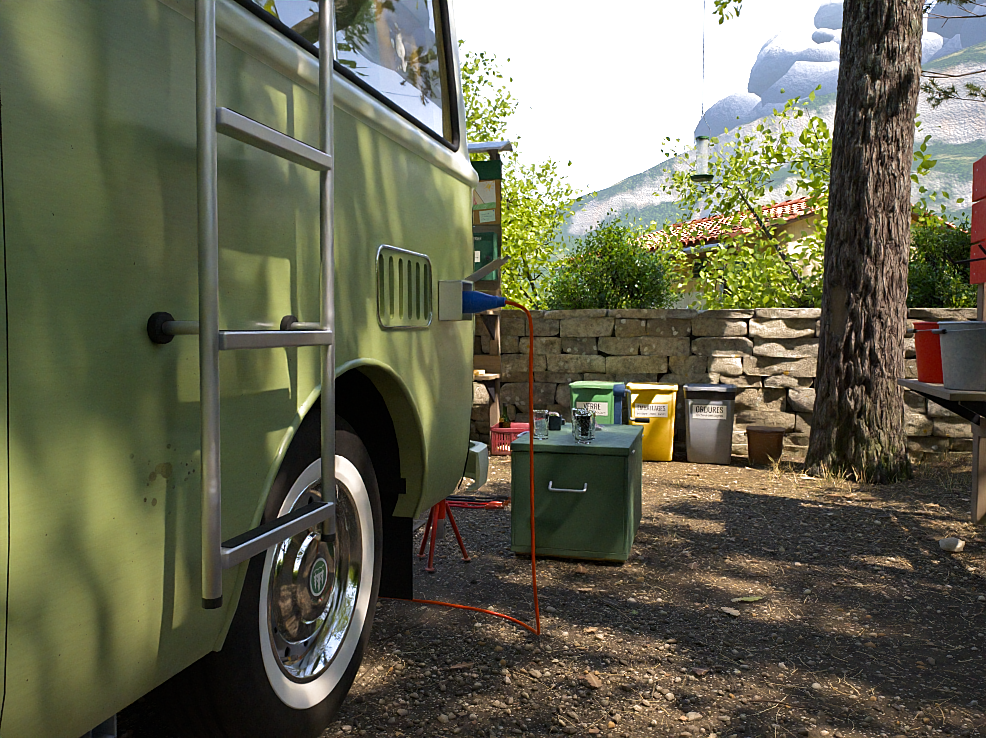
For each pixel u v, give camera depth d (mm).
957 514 3461
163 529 971
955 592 2436
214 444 924
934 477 4295
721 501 3704
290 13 1874
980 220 3201
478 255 5147
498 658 1938
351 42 1837
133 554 922
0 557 744
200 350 920
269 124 1186
